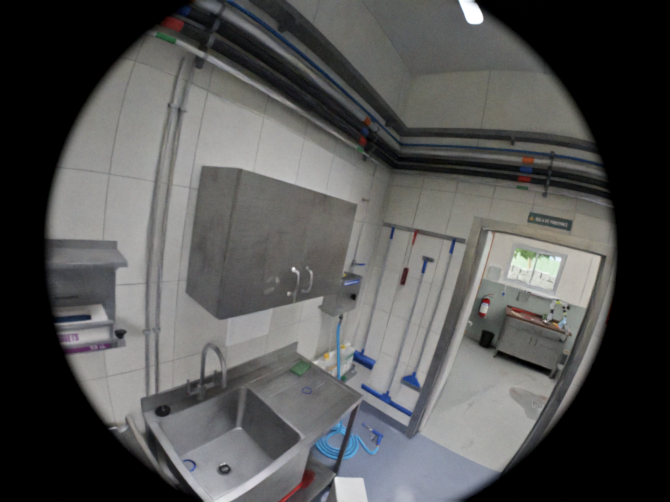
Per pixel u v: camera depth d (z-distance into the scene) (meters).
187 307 1.087
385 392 2.349
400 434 2.226
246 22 0.870
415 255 2.204
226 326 1.285
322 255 1.292
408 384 2.161
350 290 1.999
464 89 1.941
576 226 1.505
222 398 1.249
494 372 3.708
